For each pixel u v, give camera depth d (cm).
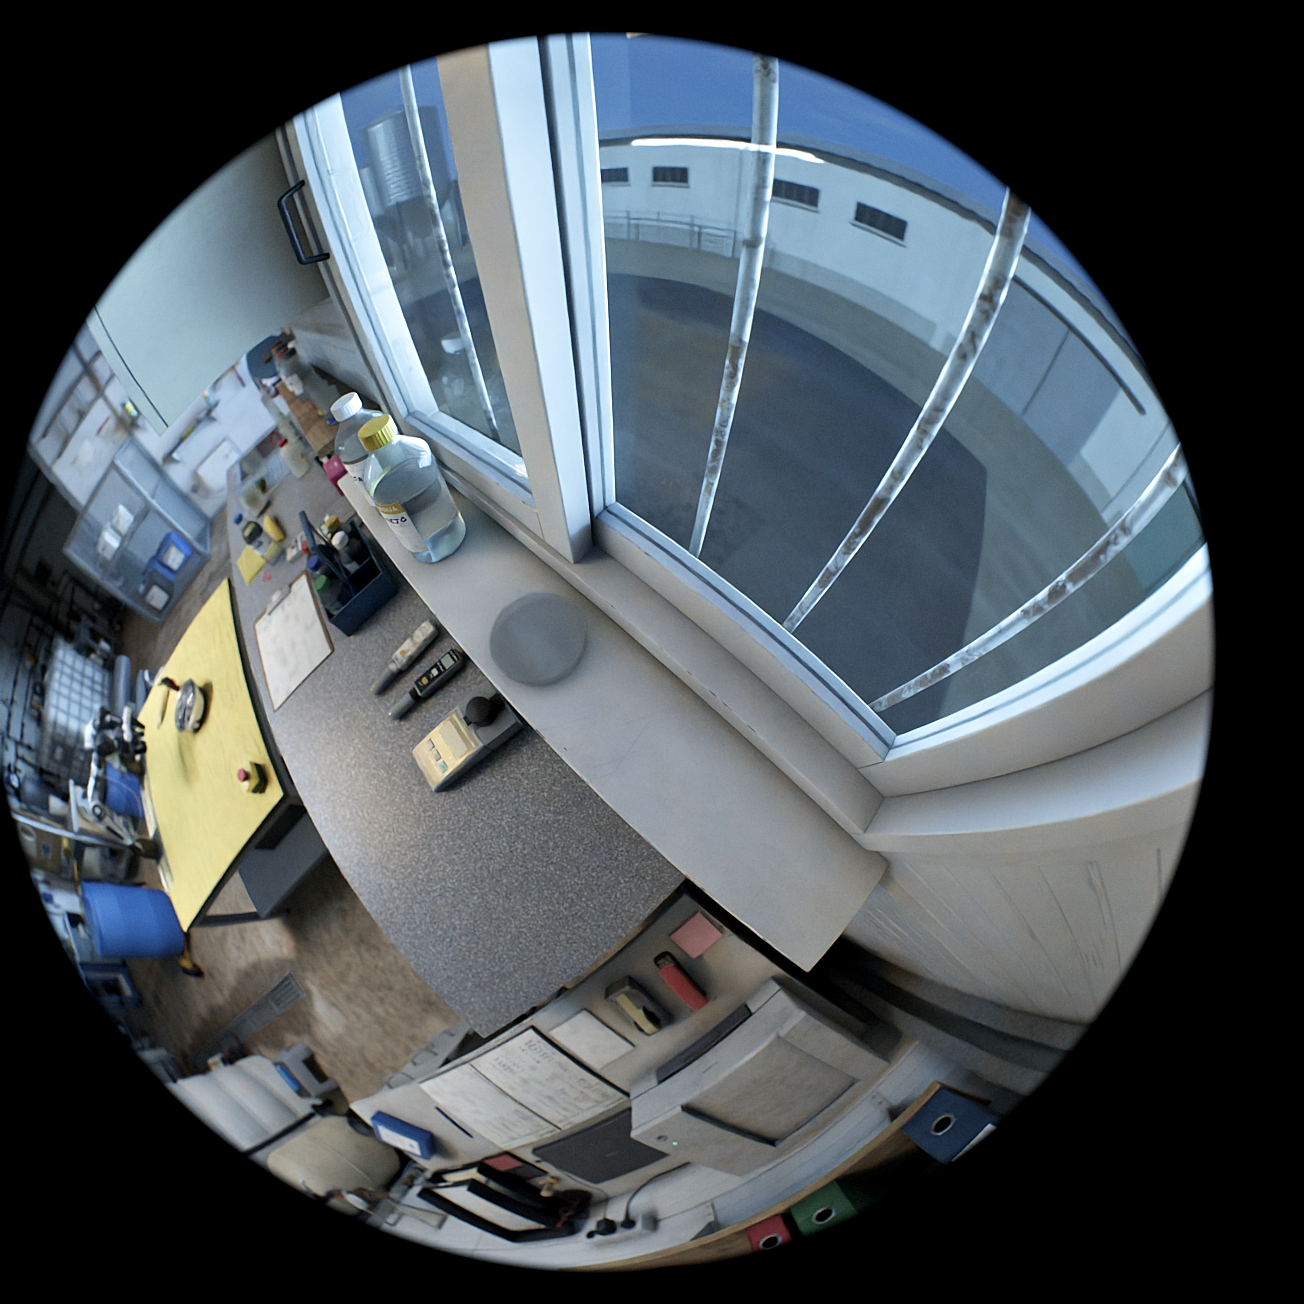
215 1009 73.0
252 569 82.3
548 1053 48.7
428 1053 71.0
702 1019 51.8
